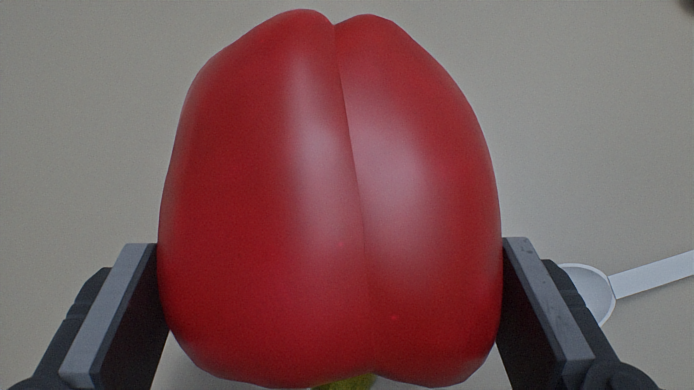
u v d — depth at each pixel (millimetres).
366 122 89
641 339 186
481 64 223
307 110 87
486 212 91
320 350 84
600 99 218
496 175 207
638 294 191
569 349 82
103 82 220
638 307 190
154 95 218
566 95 219
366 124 89
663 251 197
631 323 188
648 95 219
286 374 87
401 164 86
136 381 91
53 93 219
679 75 223
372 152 87
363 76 92
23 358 183
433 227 85
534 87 220
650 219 201
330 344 84
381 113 89
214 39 227
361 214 86
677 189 205
